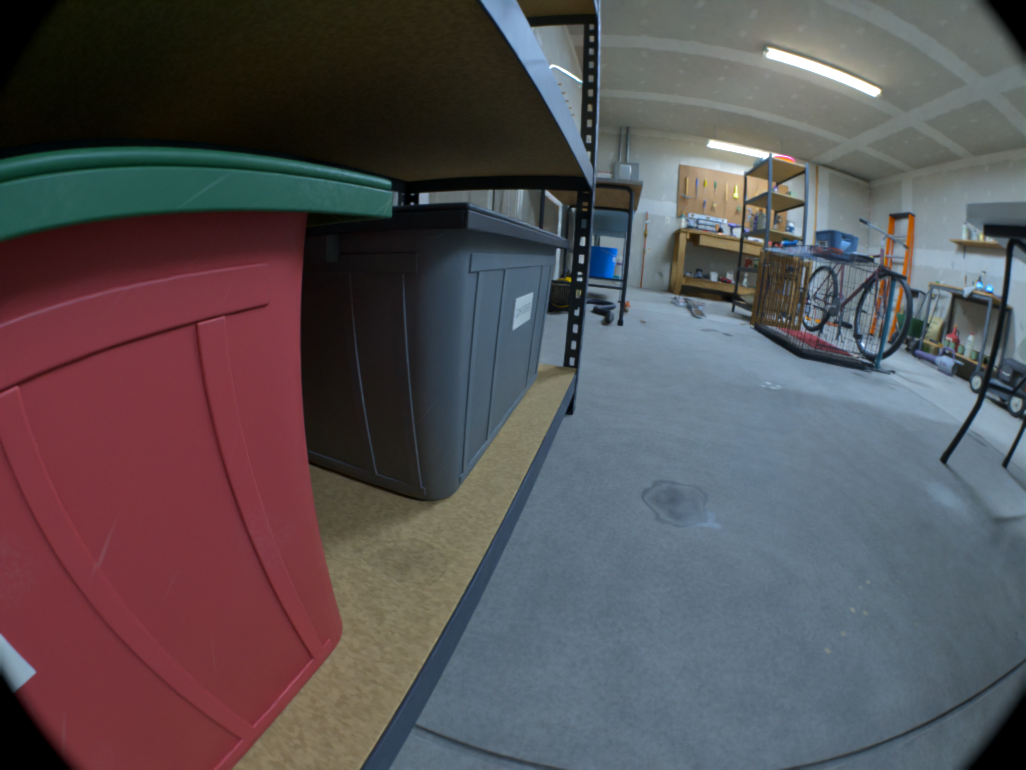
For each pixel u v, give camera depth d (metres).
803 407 0.914
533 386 0.691
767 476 0.575
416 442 0.322
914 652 0.158
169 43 0.092
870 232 3.570
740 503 0.505
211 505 0.097
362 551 0.276
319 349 0.316
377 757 0.118
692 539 0.436
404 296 0.271
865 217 3.563
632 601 0.344
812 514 0.455
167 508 0.078
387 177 0.711
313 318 0.305
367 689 0.158
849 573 0.318
